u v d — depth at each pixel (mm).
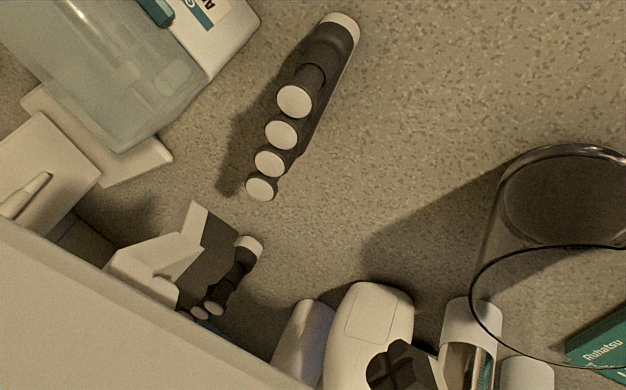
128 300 75
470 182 309
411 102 286
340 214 371
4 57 385
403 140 306
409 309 390
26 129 385
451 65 263
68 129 405
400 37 262
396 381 142
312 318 445
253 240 420
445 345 360
